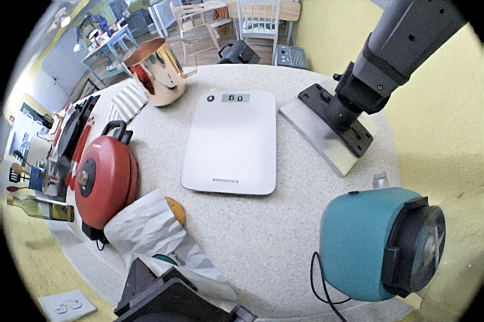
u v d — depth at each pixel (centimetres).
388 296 7.5
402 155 25.4
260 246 23.0
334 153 26.0
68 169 26.9
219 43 179.7
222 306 19.2
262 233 23.6
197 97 32.1
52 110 141.7
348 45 44.9
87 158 18.8
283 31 192.7
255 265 22.0
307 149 27.9
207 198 25.4
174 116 30.7
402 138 25.3
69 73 165.1
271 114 28.1
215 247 22.9
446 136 11.2
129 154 24.0
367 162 27.0
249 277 21.3
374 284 8.8
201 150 26.1
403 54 6.3
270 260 22.2
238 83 33.1
